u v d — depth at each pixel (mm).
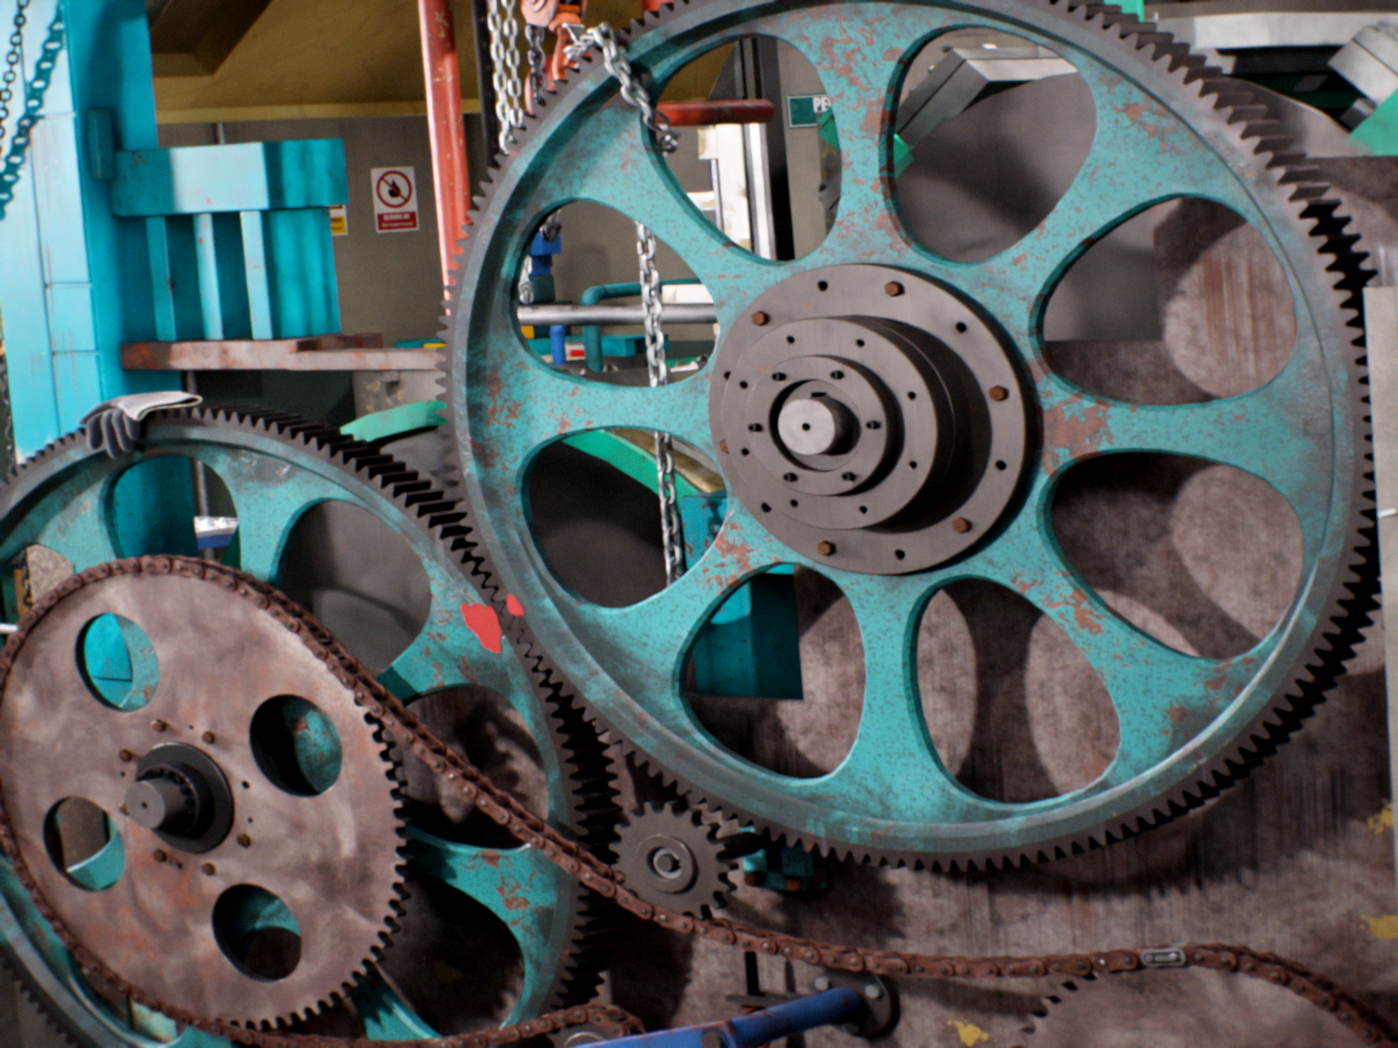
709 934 4422
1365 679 4057
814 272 4251
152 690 5157
